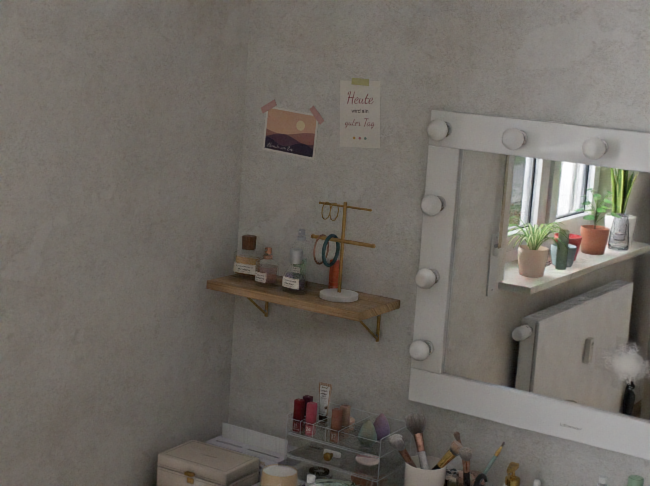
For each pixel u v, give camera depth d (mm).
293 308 2924
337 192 2820
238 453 2785
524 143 2502
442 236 2635
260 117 2912
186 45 2718
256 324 2989
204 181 2846
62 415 2564
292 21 2832
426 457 2652
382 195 2756
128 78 2577
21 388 2453
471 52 2598
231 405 3061
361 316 2622
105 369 2656
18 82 2324
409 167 2711
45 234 2444
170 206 2756
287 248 2914
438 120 2561
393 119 2719
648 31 2391
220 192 2903
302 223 2882
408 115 2697
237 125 2919
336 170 2814
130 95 2591
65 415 2572
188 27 2715
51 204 2445
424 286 2614
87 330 2589
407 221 2729
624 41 2418
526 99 2544
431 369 2688
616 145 2405
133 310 2704
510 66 2554
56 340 2516
